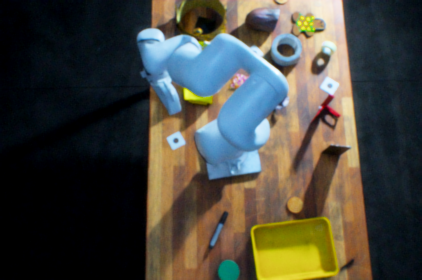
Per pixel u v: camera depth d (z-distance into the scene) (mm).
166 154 1328
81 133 2225
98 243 2075
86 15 2410
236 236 1258
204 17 1435
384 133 2200
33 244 2078
